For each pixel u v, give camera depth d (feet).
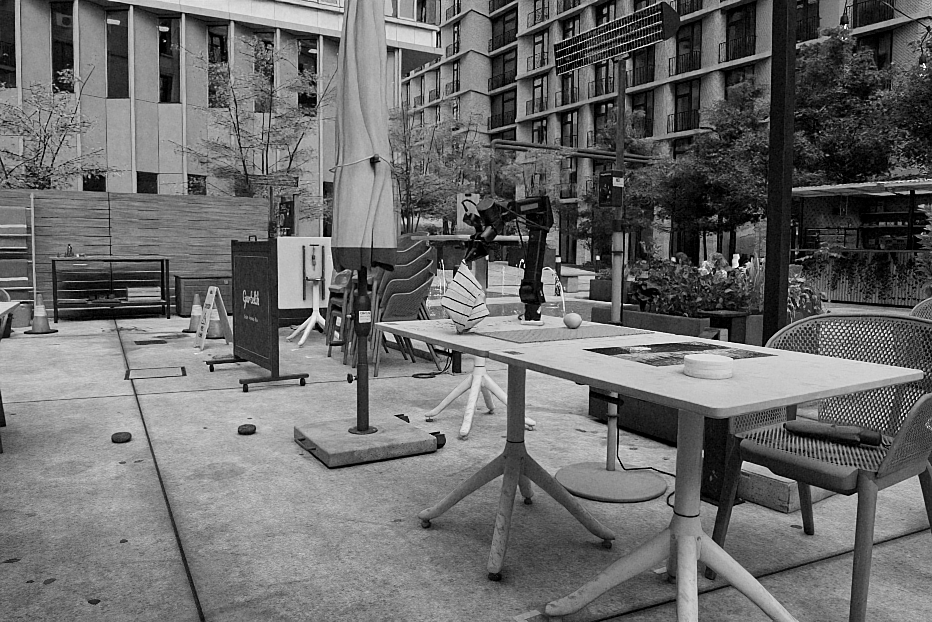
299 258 23.196
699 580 6.765
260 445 11.302
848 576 6.815
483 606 6.257
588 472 9.735
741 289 11.539
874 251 41.851
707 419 8.981
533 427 12.662
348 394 15.351
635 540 7.721
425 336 6.890
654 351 5.963
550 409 14.104
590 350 5.990
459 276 6.938
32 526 7.824
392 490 9.280
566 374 4.981
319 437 10.863
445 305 6.877
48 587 6.417
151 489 9.148
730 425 6.798
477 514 8.466
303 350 21.827
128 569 6.841
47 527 7.810
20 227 29.000
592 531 7.524
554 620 5.927
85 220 31.020
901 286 41.253
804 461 6.022
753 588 5.454
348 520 8.228
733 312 8.724
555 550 7.456
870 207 50.255
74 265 28.716
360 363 11.134
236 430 12.205
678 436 5.547
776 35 8.969
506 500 7.239
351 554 7.305
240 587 6.537
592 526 7.520
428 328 7.542
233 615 6.026
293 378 15.993
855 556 5.642
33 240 29.117
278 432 12.117
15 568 6.775
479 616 6.082
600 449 11.287
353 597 6.391
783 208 9.062
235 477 9.703
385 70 10.680
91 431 11.957
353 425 11.629
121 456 10.564
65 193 30.509
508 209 7.188
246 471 9.973
